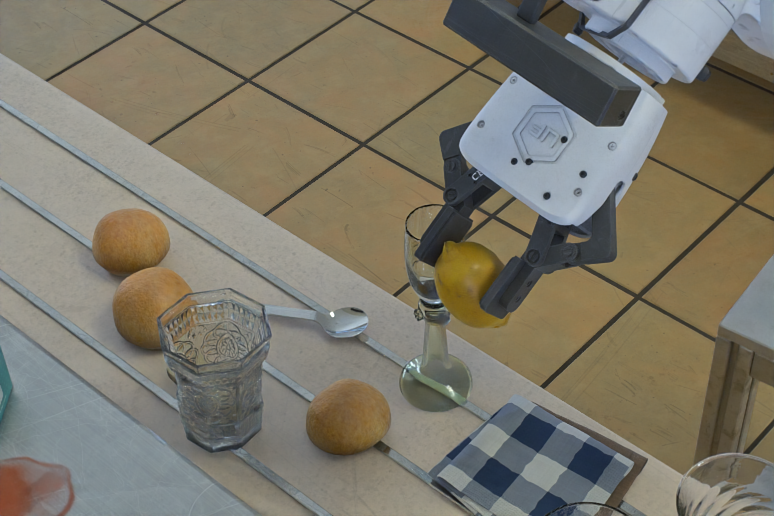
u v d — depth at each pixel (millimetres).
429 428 1121
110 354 1185
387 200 2580
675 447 2159
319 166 2654
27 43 2964
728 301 2374
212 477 1018
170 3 3054
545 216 889
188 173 1351
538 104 903
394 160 2662
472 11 846
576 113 810
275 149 2693
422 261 938
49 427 1053
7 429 1053
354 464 1098
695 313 2356
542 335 2331
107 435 1046
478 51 2897
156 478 1017
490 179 932
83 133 1399
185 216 1308
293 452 1108
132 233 1229
